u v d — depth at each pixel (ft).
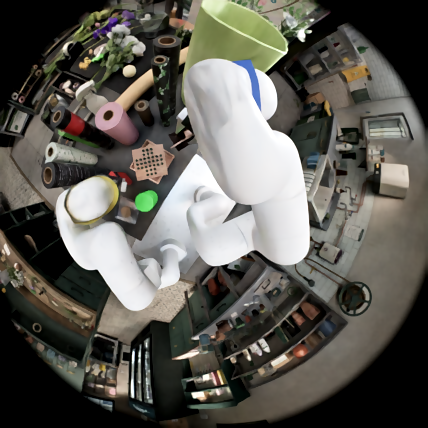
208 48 0.451
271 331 2.460
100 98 0.797
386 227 1.224
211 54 0.500
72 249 0.374
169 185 1.642
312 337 1.344
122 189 0.949
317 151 3.263
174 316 6.015
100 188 0.511
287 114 5.282
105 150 1.233
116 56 0.715
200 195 1.855
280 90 4.794
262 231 0.462
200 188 1.886
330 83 3.124
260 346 2.448
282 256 0.414
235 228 0.668
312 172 2.869
